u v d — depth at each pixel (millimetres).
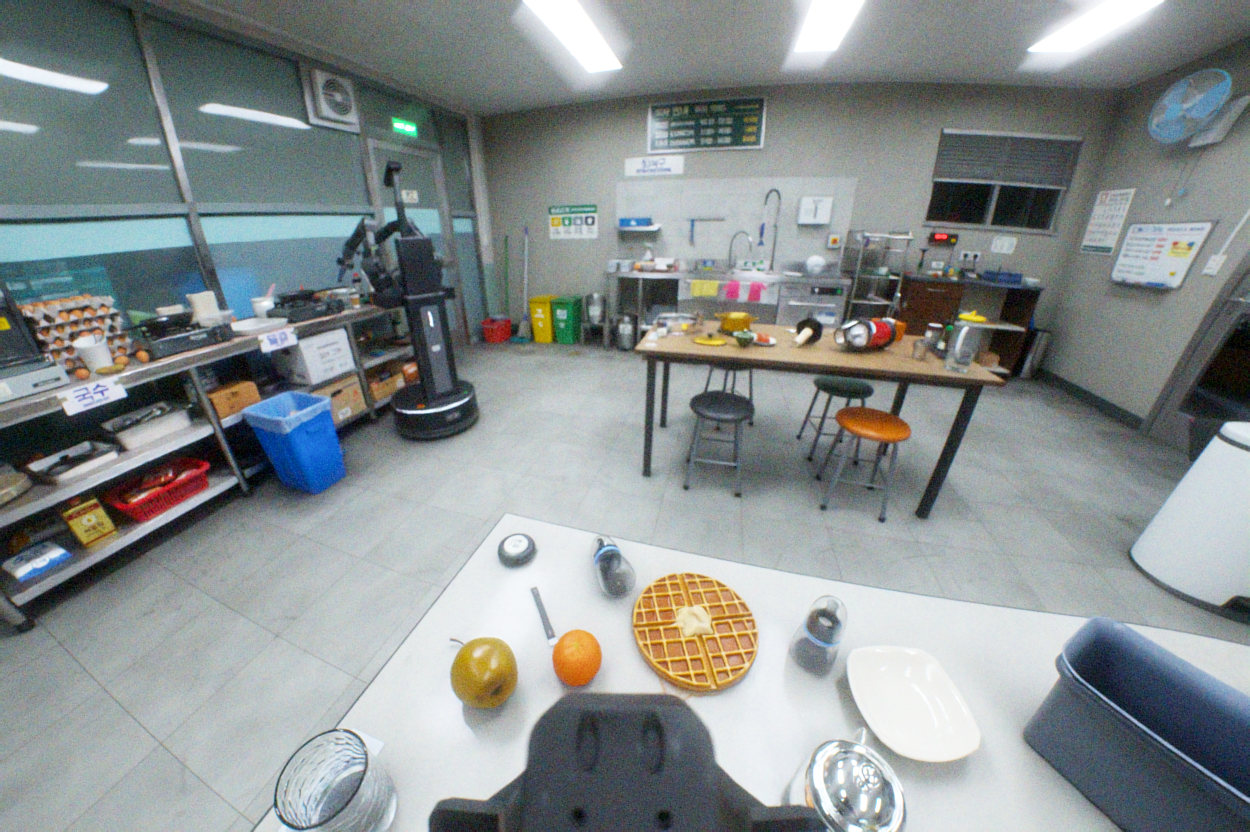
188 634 1205
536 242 4783
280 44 2205
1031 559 1426
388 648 1214
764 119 3520
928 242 3480
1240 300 1790
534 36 2598
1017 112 2833
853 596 548
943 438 2406
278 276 5359
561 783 81
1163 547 1219
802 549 1591
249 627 1253
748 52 2823
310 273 5660
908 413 2770
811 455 2208
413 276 2166
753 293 3586
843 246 3736
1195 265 2040
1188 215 2085
